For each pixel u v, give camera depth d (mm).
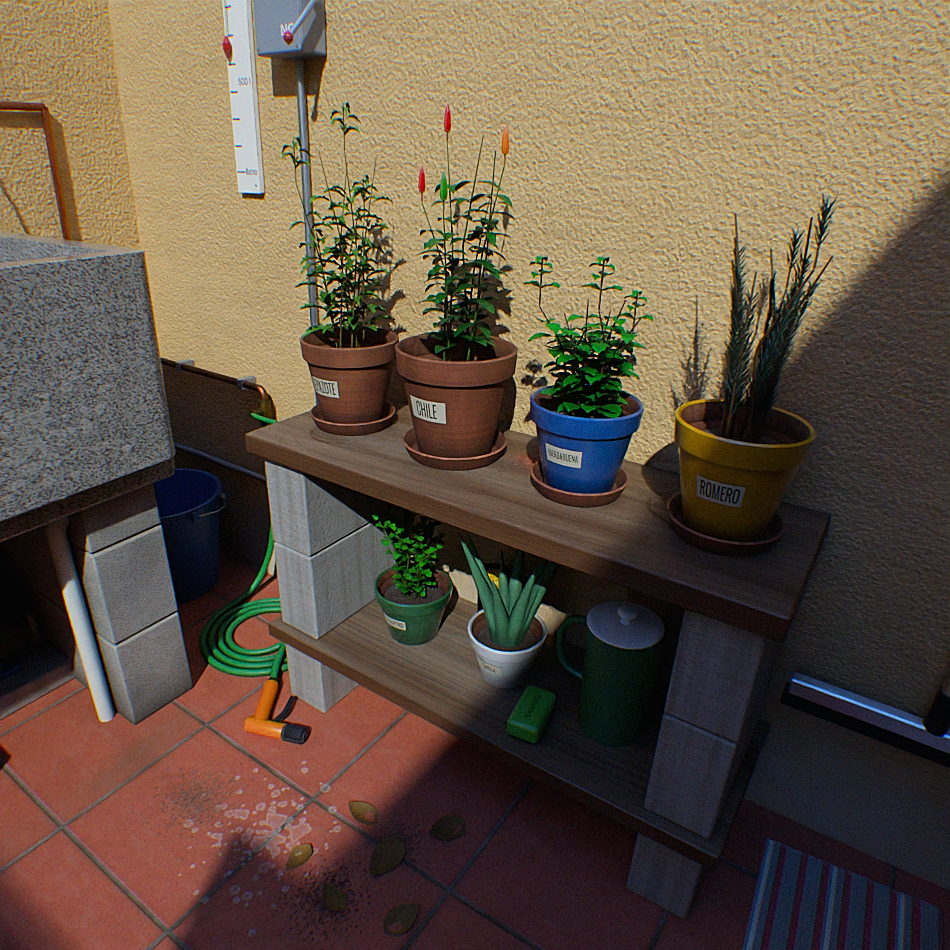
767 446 768
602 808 995
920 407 861
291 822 1149
